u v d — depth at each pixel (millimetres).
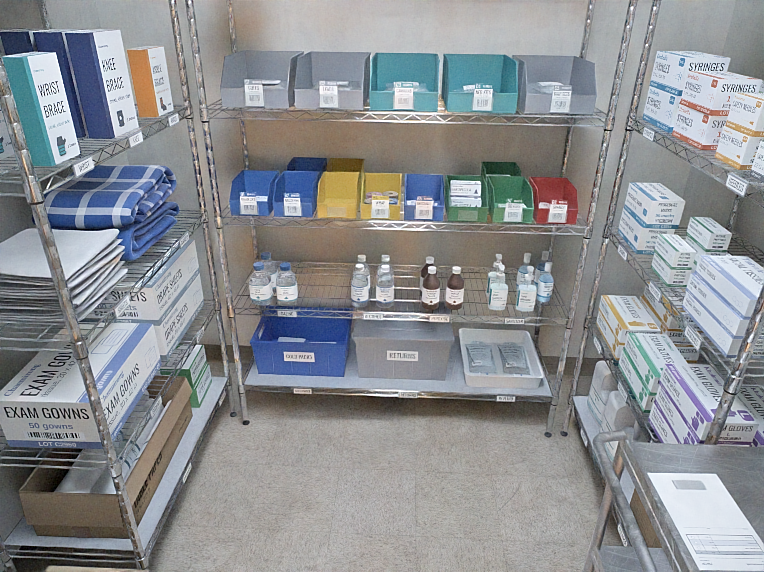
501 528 1996
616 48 2117
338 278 2631
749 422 1322
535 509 2072
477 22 2097
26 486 1632
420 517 2034
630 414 1932
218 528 1982
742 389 1543
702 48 2104
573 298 2098
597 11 2062
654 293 1568
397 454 2312
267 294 2181
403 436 2407
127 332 1721
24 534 1696
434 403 2605
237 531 1972
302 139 2332
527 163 2337
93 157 2142
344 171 2351
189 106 1874
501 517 2038
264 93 1823
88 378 1323
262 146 2354
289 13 2112
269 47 2171
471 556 1895
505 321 2151
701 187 2225
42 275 1281
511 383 2341
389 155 2347
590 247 2501
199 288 2147
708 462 1157
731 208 2016
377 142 2324
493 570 1849
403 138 2312
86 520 1628
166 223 1858
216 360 2879
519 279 2305
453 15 2090
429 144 2318
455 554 1901
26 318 1346
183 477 1912
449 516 2040
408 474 2216
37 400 1430
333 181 2157
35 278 1285
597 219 2438
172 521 2006
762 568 942
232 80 1940
